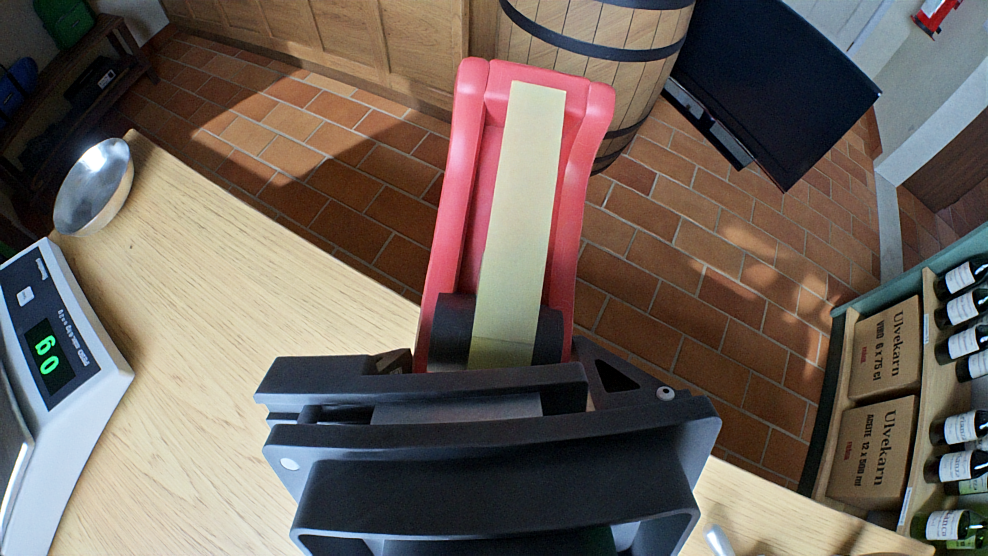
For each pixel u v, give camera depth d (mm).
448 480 75
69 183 338
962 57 972
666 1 773
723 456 1098
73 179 343
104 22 1211
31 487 174
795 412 1157
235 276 346
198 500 262
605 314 1267
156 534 241
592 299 1284
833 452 987
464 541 66
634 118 1150
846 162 1680
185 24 1685
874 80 1851
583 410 98
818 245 1441
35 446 182
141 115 1538
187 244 356
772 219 1471
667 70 1014
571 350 154
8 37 796
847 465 901
